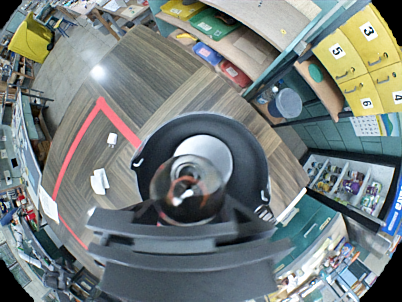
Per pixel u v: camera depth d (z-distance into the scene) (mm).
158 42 521
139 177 332
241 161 452
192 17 541
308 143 1205
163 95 530
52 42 1355
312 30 339
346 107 483
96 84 540
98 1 508
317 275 416
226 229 58
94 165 556
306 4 231
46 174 582
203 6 544
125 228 58
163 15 593
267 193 295
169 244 54
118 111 540
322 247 401
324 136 886
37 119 1179
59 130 560
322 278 334
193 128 433
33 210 682
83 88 543
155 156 400
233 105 522
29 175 649
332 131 750
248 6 310
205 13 559
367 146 433
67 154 563
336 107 412
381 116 229
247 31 581
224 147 525
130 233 56
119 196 557
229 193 466
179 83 526
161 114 534
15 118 641
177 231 59
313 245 418
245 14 314
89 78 540
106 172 554
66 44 1343
